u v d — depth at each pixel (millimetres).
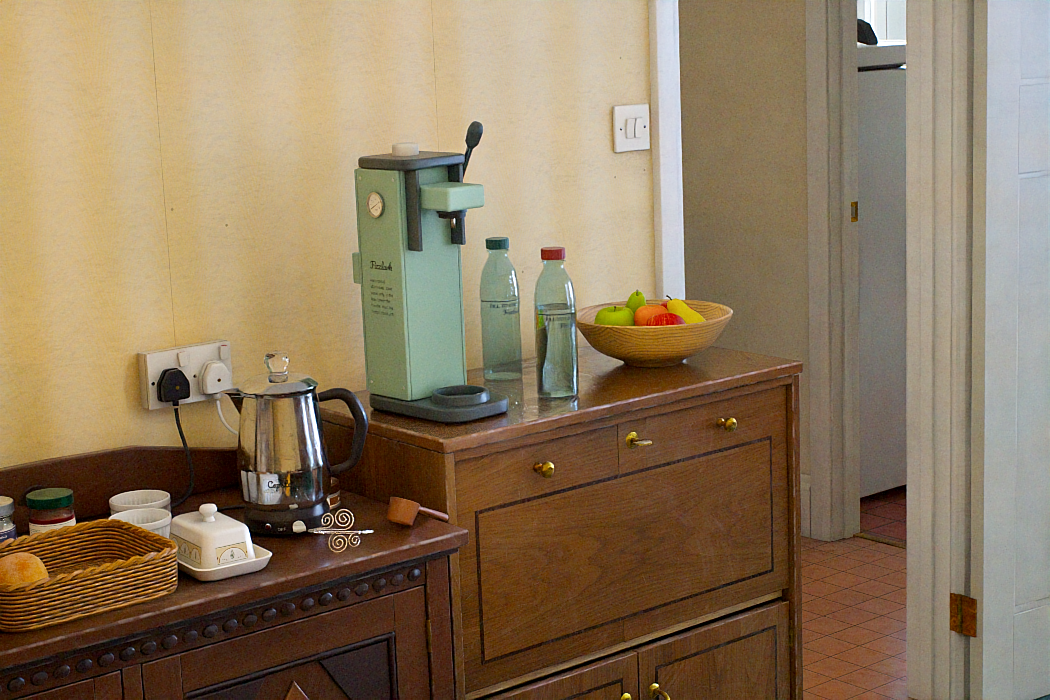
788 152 5568
